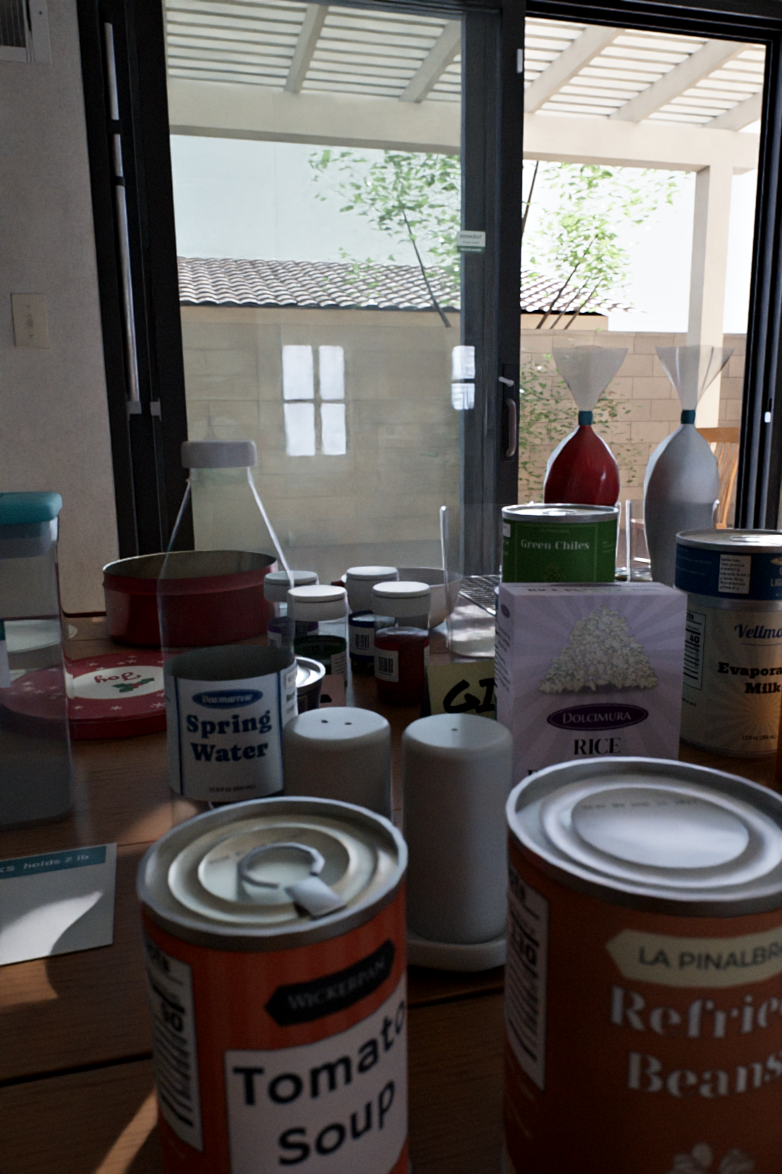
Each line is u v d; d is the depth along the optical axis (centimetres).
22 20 168.3
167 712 36.5
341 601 61.1
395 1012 20.5
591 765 24.4
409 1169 23.2
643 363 758.5
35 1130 25.0
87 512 186.1
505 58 196.8
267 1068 18.5
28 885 38.5
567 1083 19.4
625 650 40.7
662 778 23.7
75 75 170.0
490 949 31.2
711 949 17.5
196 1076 19.0
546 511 49.5
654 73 400.4
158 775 50.8
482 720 33.8
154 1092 26.4
